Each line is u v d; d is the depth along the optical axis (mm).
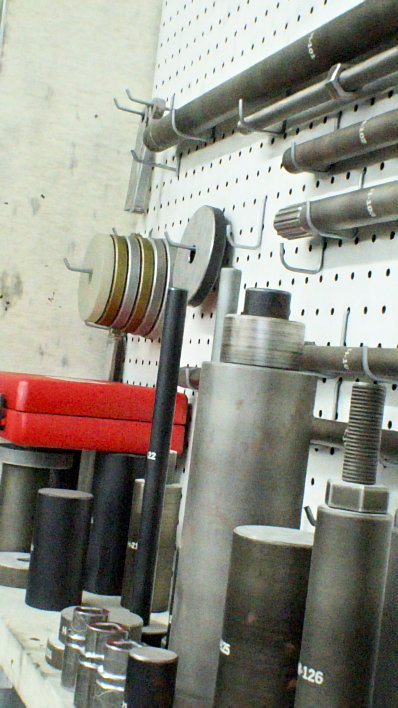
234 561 573
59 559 954
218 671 577
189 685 651
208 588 649
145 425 1053
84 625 730
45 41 1300
